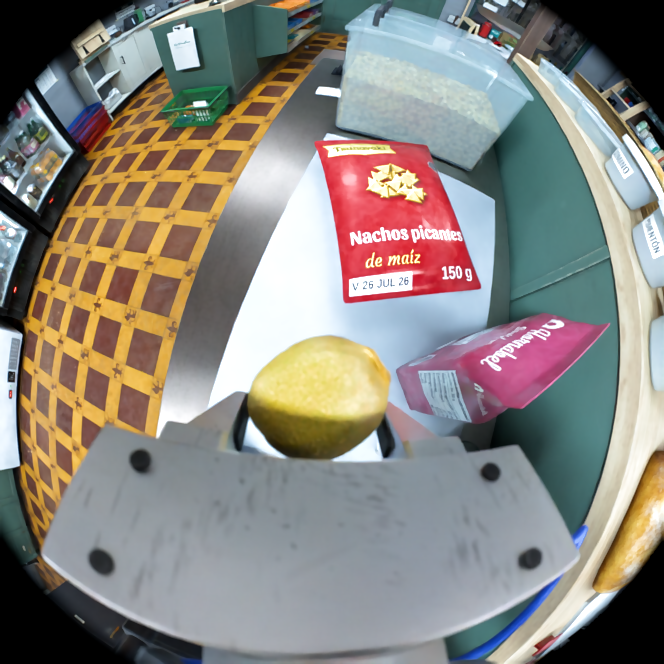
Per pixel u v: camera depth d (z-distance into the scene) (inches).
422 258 13.06
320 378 3.35
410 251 12.96
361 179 13.31
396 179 13.33
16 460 28.77
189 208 49.60
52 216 41.85
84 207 47.39
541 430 10.23
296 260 14.30
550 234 11.88
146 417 42.01
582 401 8.05
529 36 7.45
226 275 13.98
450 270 13.41
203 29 27.01
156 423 42.08
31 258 37.61
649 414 4.63
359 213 13.00
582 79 6.95
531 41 7.97
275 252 14.27
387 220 12.91
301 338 13.64
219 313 13.62
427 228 13.12
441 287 13.59
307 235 14.60
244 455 2.28
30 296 41.49
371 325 14.08
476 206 16.28
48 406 38.20
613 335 6.87
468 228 15.82
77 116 38.36
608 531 3.69
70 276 44.22
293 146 15.90
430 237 13.12
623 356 6.03
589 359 8.19
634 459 4.24
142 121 53.88
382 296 13.21
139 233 47.69
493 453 2.54
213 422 3.33
